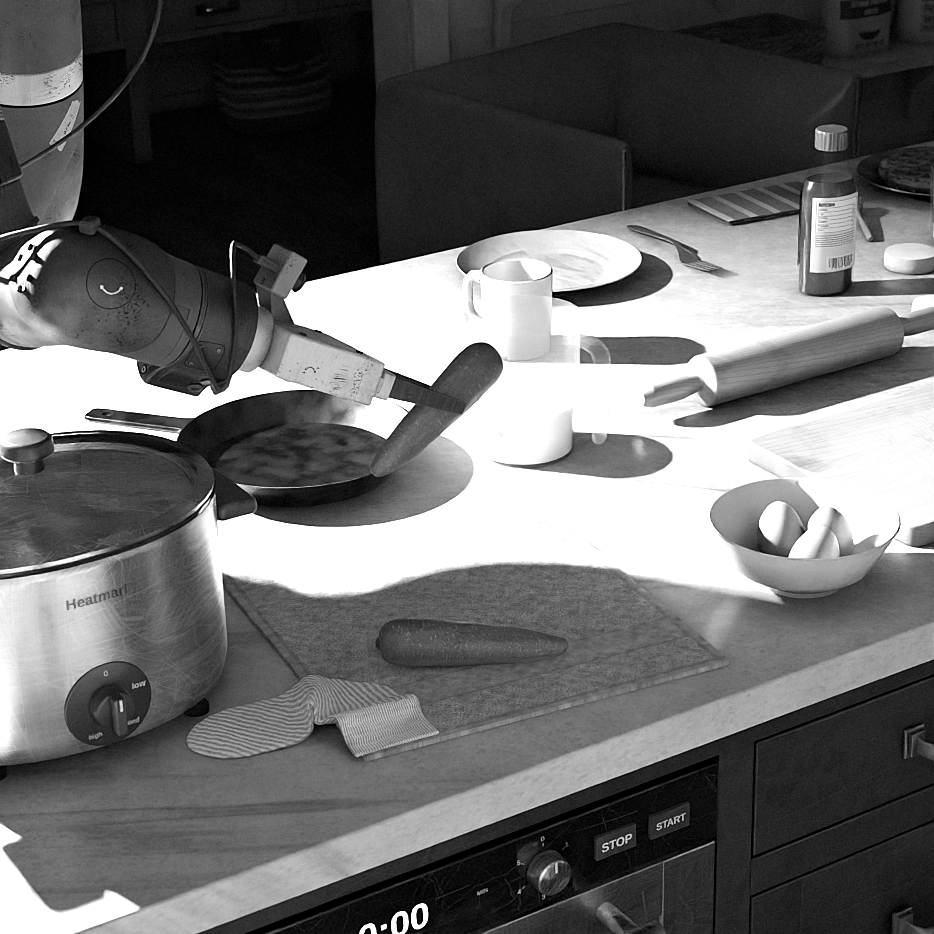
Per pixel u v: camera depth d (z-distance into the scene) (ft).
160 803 5.529
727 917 6.383
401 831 5.468
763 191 9.904
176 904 5.171
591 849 5.965
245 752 5.715
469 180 14.064
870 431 7.332
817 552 6.359
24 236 5.753
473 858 5.744
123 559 5.530
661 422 7.629
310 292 8.927
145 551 5.567
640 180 14.823
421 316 8.642
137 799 5.549
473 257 9.107
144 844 5.366
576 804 5.901
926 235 9.369
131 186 20.624
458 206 14.216
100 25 20.598
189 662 5.792
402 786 5.570
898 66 17.867
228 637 6.306
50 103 6.365
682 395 7.637
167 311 5.435
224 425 7.556
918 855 6.757
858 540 6.593
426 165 14.340
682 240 9.396
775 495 6.701
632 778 5.980
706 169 14.946
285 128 22.028
